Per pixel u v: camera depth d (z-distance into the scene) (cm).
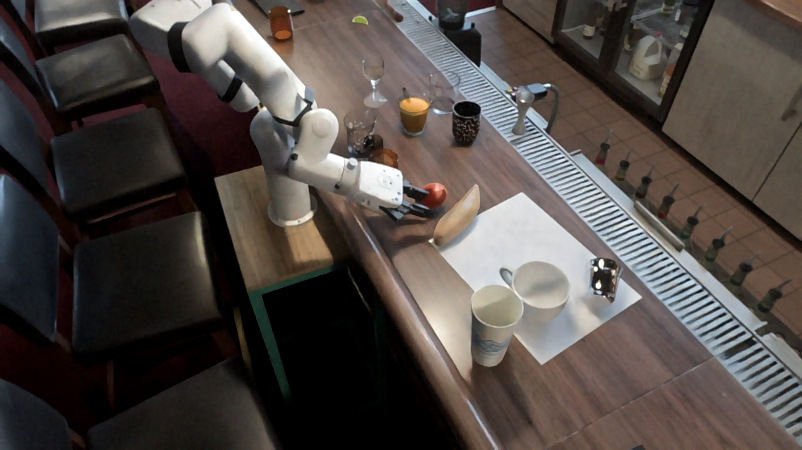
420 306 117.8
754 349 111.1
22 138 174.0
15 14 244.1
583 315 116.0
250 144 317.2
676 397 104.2
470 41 216.4
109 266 164.5
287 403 175.8
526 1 388.5
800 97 238.0
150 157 195.6
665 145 314.2
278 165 130.9
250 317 242.2
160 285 159.7
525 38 389.2
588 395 104.6
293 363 227.7
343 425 210.7
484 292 102.9
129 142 201.4
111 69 231.4
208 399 137.1
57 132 223.2
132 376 224.4
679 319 115.7
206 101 344.0
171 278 161.2
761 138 260.1
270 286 134.9
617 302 118.1
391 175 124.1
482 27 399.2
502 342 101.2
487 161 147.2
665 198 172.9
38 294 140.0
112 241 170.9
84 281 161.4
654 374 107.3
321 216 146.9
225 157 310.2
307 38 187.8
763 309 153.7
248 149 314.4
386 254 127.1
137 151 197.8
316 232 143.2
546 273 116.8
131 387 221.3
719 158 284.2
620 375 107.2
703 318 115.9
